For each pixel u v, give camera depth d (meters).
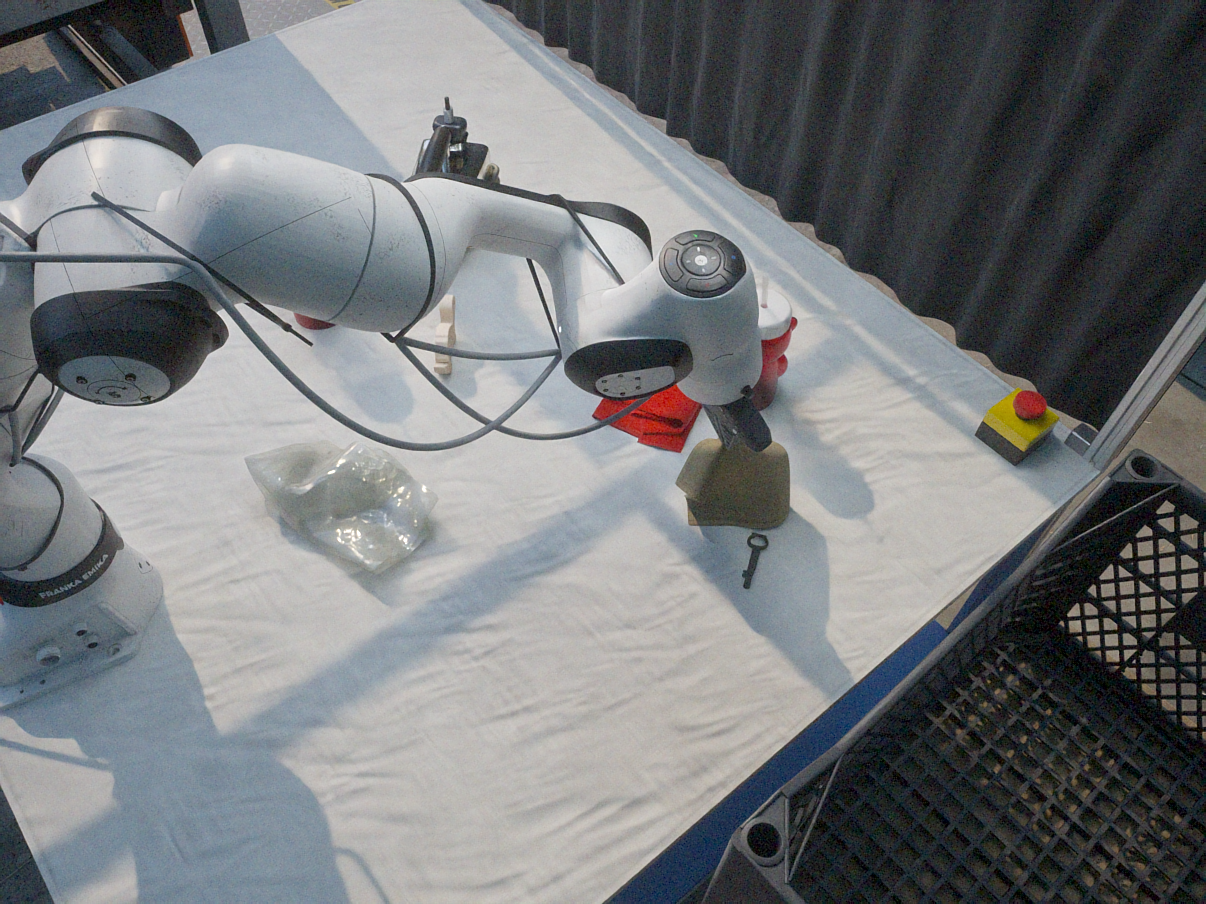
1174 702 1.893
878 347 1.419
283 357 1.381
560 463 1.282
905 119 1.300
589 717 1.077
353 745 1.052
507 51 1.855
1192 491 0.855
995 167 1.240
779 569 1.194
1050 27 1.090
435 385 0.794
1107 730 1.028
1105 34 1.038
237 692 1.085
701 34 1.536
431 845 0.993
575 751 1.054
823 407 1.349
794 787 0.699
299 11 3.213
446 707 1.080
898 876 0.944
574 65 3.146
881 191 1.394
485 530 1.218
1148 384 1.177
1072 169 1.158
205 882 0.967
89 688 1.084
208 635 1.125
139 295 0.625
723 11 1.468
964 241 1.338
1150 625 1.991
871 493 1.265
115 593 1.070
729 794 1.038
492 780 1.033
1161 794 0.990
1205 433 2.295
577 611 1.154
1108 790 0.999
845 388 1.371
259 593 1.159
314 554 1.192
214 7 1.955
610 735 1.065
